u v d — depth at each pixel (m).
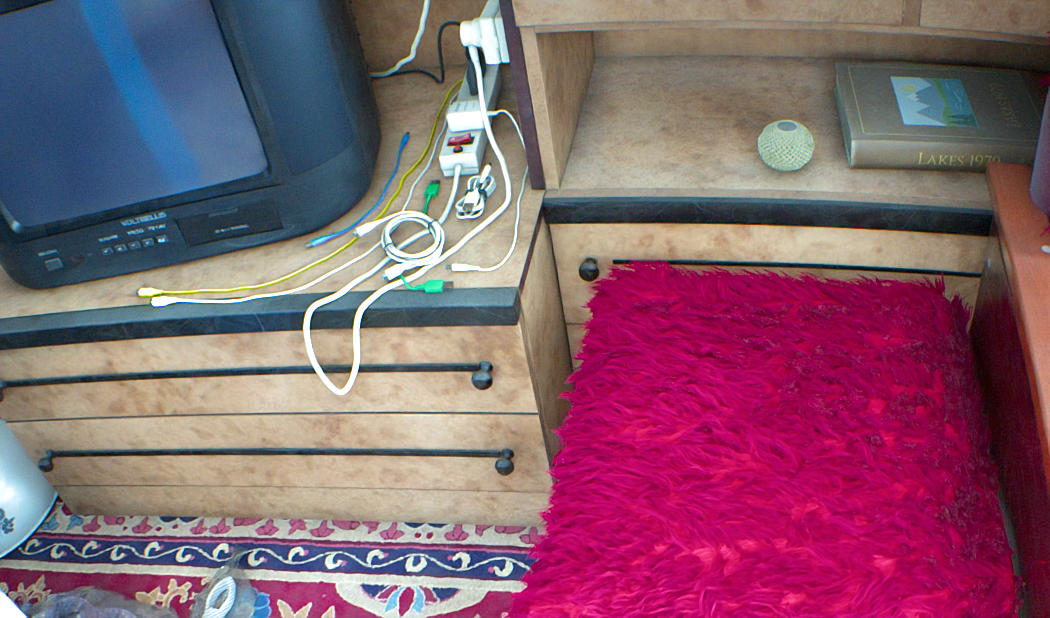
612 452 1.098
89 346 1.301
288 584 1.534
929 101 1.244
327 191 1.239
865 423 1.070
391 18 1.441
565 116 1.277
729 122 1.324
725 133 1.309
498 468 1.378
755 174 1.248
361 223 1.279
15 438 1.645
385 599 1.499
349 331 1.235
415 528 1.565
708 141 1.301
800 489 1.032
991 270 1.107
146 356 1.309
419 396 1.323
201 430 1.434
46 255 1.258
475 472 1.444
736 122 1.323
